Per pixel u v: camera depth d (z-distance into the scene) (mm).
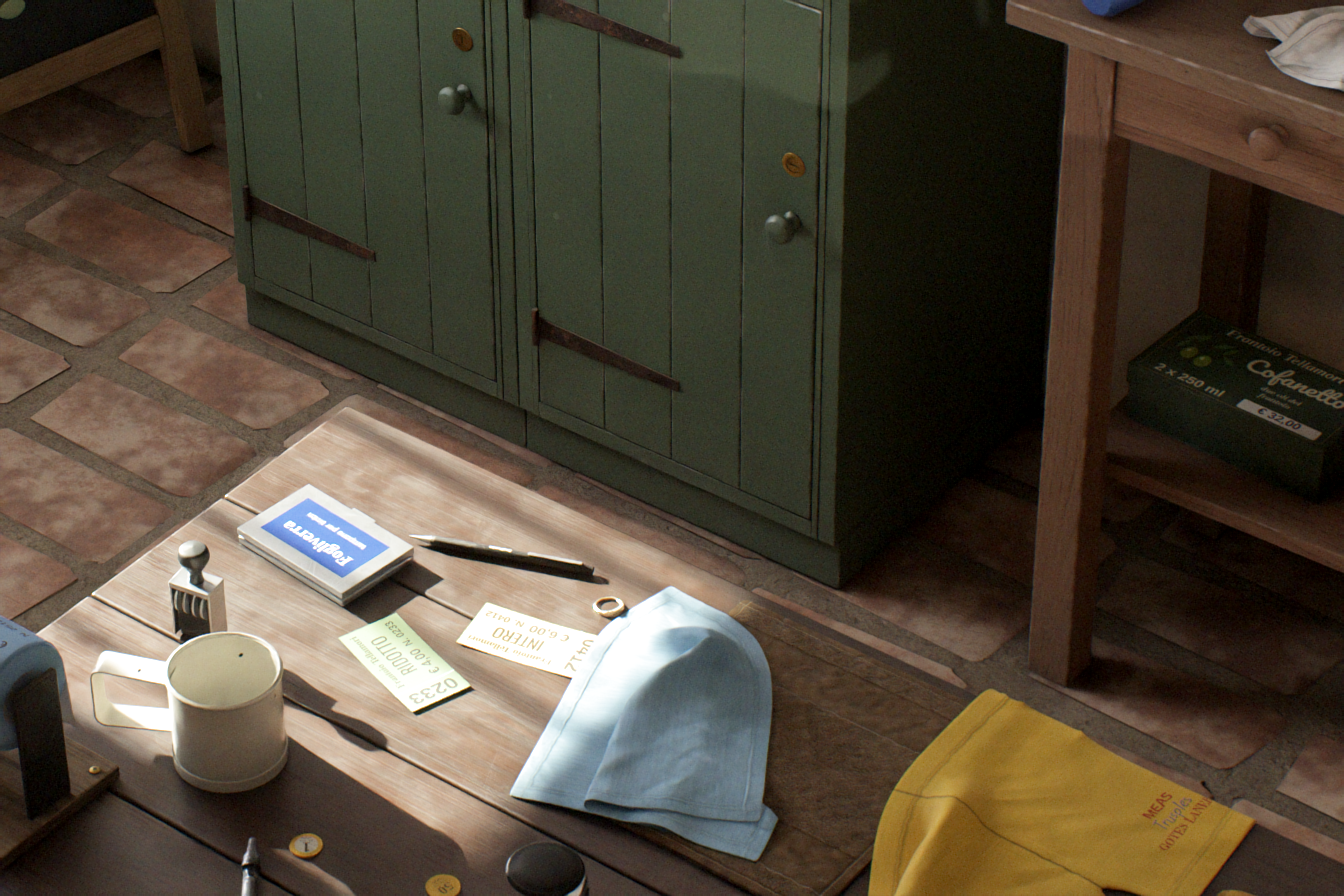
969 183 4108
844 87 3819
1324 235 4066
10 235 4894
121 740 2670
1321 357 4145
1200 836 2528
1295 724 3974
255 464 4451
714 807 2567
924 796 2568
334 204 4446
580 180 4142
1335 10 3524
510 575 2804
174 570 2829
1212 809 2549
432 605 2779
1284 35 3498
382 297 4468
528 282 4283
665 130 4017
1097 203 3693
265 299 4643
